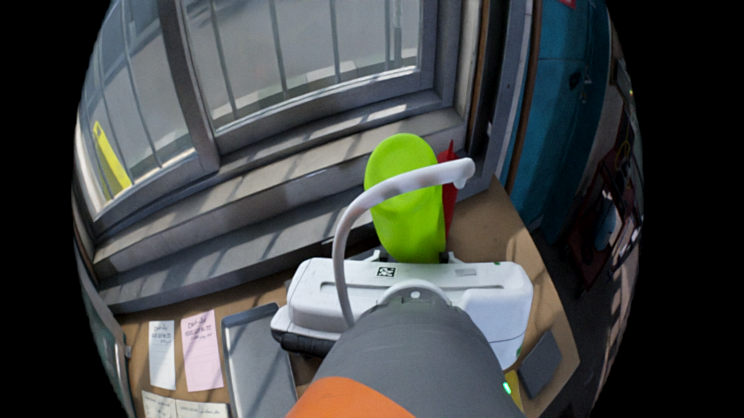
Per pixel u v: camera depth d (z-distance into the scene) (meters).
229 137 0.591
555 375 0.393
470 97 0.610
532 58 0.501
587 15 0.745
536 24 0.451
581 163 1.196
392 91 0.670
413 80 0.669
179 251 0.572
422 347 0.091
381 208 0.218
